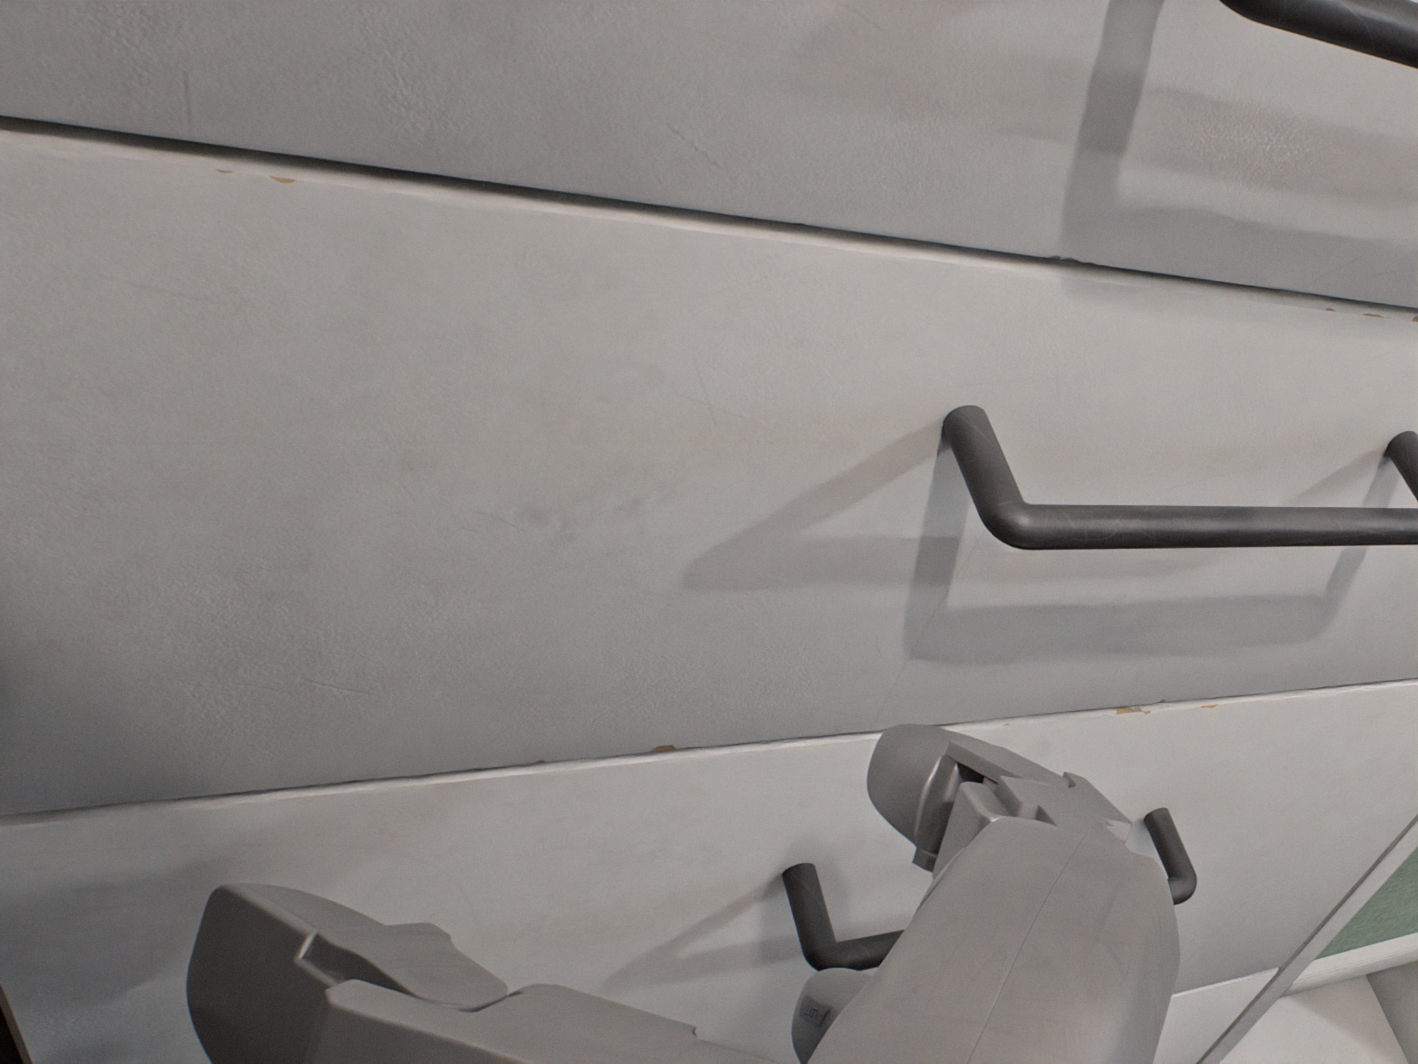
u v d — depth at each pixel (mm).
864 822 410
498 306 226
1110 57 239
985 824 234
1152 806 489
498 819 332
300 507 240
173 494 227
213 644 255
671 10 201
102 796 272
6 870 276
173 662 254
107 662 248
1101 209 265
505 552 268
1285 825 558
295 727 280
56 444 212
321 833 309
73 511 222
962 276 263
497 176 209
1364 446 368
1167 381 313
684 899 399
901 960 169
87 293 196
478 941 370
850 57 218
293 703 275
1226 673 435
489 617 279
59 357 202
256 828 298
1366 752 535
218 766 279
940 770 268
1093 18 232
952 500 313
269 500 236
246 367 215
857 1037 155
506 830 337
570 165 212
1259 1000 742
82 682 249
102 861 286
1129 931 184
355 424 232
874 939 408
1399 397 357
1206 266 289
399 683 283
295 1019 165
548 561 274
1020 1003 164
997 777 258
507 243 218
